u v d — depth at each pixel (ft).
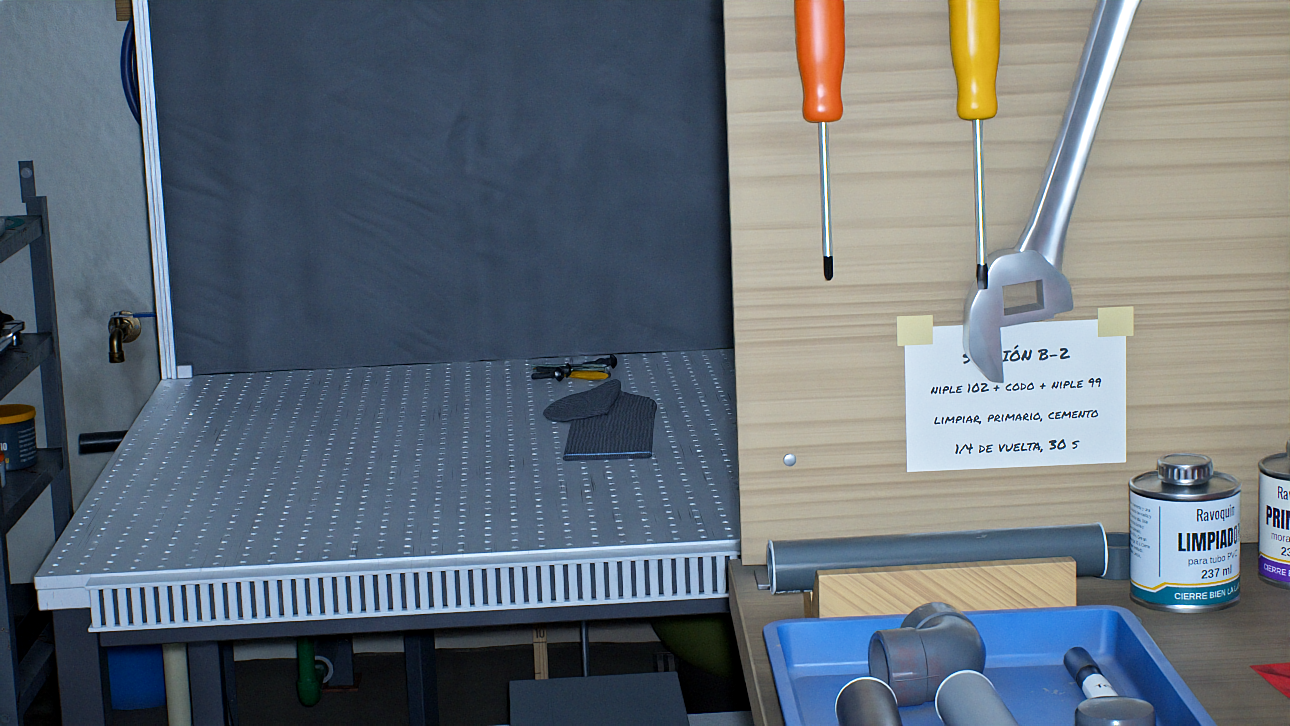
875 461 5.611
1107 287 5.547
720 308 10.708
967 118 5.307
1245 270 5.548
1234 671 4.862
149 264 13.891
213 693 10.703
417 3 10.371
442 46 10.410
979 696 4.407
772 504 5.624
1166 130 5.483
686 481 8.442
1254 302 5.562
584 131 10.524
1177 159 5.496
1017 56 5.443
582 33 10.447
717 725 10.687
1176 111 5.475
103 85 13.694
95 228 13.845
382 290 10.605
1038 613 4.912
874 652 4.734
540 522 7.987
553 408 9.572
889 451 5.607
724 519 7.933
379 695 13.645
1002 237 5.520
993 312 5.471
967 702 4.399
